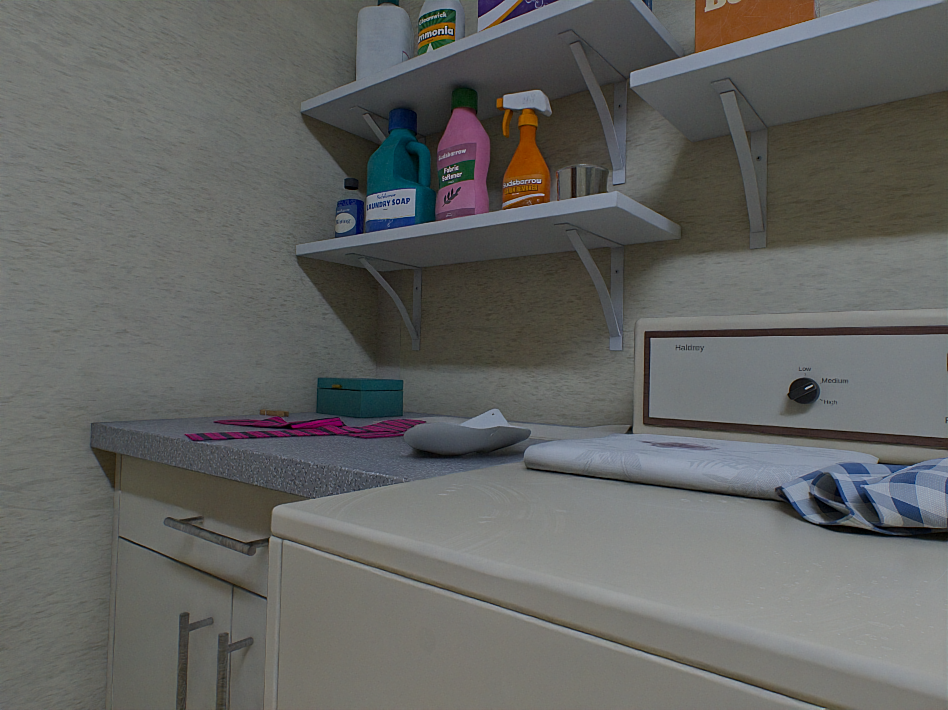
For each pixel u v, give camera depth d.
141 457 0.890
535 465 0.594
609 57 1.047
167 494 0.921
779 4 0.825
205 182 1.161
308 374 1.344
